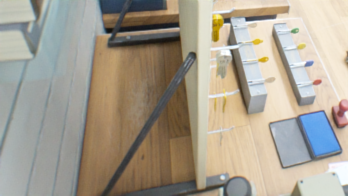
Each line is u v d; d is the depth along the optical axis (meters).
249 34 0.941
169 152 0.745
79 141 0.716
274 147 0.788
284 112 0.859
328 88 0.934
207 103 0.495
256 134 0.805
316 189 0.629
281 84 0.921
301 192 0.623
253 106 0.822
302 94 0.866
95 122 0.771
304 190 0.624
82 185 0.674
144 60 0.915
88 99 0.817
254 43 0.919
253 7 1.196
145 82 0.866
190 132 0.786
